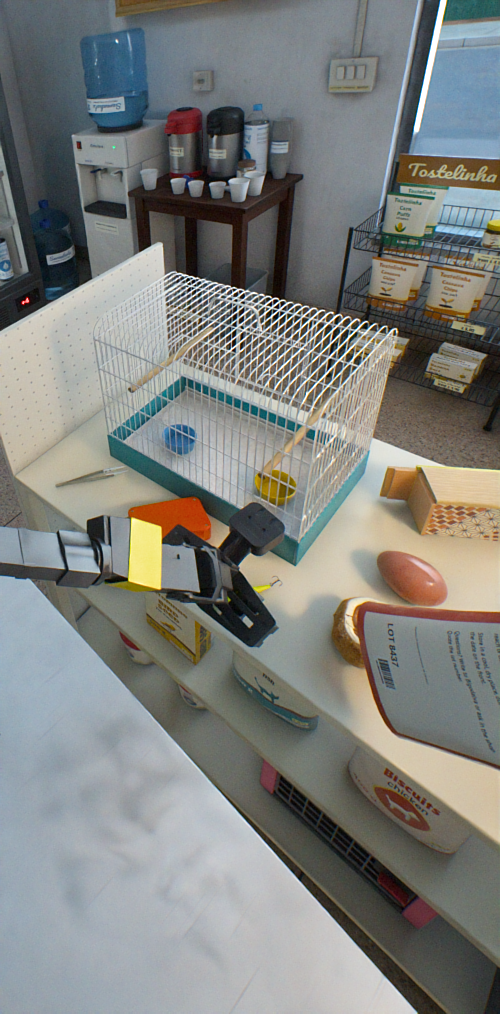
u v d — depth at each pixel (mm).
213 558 557
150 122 2410
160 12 2224
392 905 831
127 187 2345
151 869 519
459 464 1632
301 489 837
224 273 2463
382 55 1739
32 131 3180
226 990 449
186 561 537
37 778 596
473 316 1924
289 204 2162
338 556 740
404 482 773
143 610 983
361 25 1731
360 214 2037
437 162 1745
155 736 613
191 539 652
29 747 623
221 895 497
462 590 675
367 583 702
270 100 2072
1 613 771
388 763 546
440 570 701
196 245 2658
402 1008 427
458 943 798
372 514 788
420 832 647
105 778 586
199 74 2199
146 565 514
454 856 655
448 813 513
